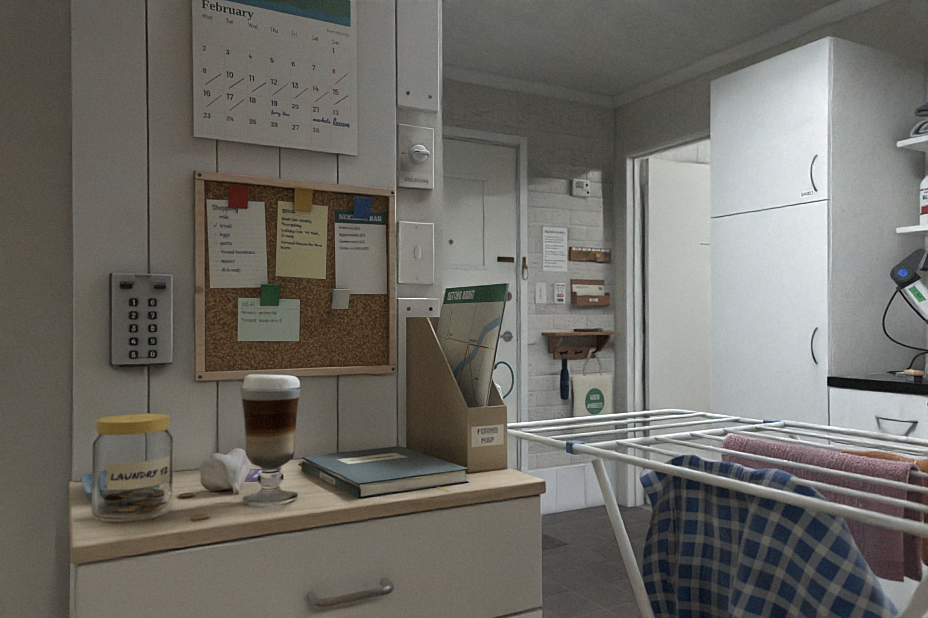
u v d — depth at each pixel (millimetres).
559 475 4091
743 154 2799
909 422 2210
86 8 1074
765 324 2710
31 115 1107
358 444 1273
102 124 1082
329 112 1244
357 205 1256
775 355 2672
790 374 2618
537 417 4031
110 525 840
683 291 4353
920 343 2750
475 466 1107
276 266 1196
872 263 2613
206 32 1149
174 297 1128
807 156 2562
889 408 2277
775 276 2672
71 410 1129
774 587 870
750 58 3464
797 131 2597
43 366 1112
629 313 4217
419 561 963
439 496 974
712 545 970
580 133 4188
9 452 1091
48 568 1115
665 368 4285
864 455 1033
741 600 866
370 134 1287
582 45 3460
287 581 878
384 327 1289
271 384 915
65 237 1127
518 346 3973
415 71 1331
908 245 2717
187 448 1136
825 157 2503
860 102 2581
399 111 1345
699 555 984
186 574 823
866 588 823
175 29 1132
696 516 984
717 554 962
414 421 1268
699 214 4414
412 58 1328
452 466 1054
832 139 2507
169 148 1126
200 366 1134
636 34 3334
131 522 851
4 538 1088
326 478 1045
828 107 2500
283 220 1202
